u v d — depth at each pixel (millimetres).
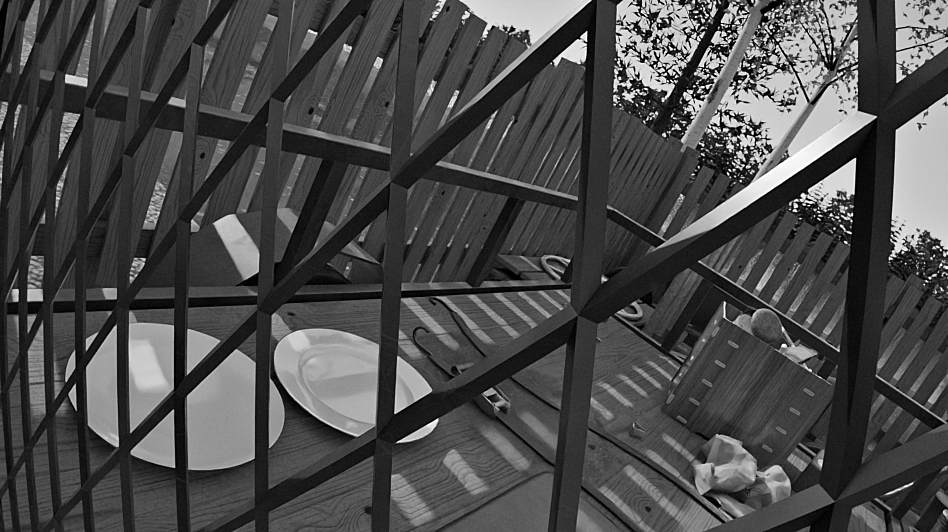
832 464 51
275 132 97
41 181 1131
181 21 1179
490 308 1505
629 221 1940
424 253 2377
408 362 1065
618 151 3157
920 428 3116
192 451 624
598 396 1313
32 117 179
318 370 891
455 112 2014
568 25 66
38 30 177
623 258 4205
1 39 210
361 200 1915
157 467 592
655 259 61
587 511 874
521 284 1780
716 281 1777
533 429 1047
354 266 1484
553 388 1251
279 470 680
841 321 3415
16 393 570
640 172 3567
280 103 97
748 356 1308
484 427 985
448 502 765
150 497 553
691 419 1375
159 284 1029
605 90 64
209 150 1408
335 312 1103
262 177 1576
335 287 1175
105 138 1193
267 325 99
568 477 66
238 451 656
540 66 69
